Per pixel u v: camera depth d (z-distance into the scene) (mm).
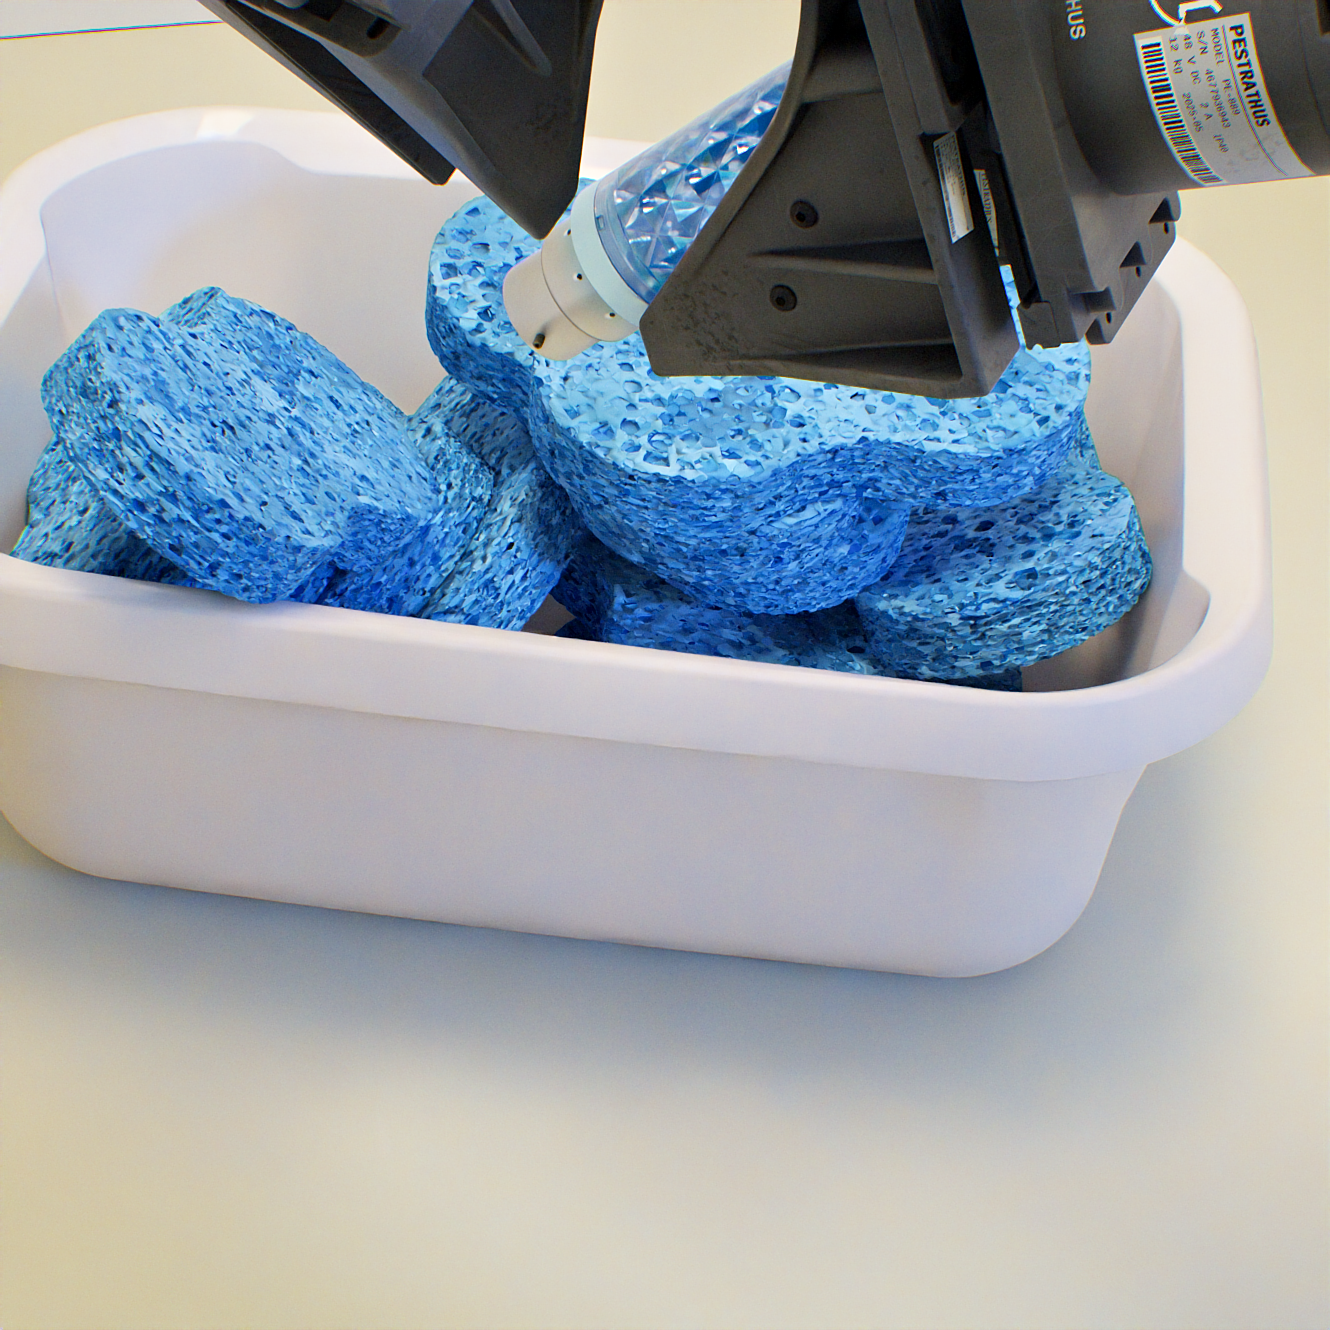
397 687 864
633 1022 952
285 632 862
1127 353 1053
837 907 931
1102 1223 899
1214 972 982
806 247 661
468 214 1003
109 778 931
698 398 928
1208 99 607
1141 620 979
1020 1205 903
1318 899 1010
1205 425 970
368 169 1071
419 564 973
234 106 1079
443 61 618
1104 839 935
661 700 859
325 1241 878
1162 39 605
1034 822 902
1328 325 1278
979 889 922
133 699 909
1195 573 918
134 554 909
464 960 968
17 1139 900
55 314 1033
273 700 869
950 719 855
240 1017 943
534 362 932
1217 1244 895
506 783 913
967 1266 884
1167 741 870
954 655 958
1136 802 1042
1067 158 618
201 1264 869
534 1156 908
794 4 1468
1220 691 878
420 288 1088
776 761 897
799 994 965
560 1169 904
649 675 857
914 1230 894
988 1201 904
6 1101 911
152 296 1088
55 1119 907
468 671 861
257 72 1390
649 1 1462
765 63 1421
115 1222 878
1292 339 1268
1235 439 959
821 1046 948
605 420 919
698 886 931
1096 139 621
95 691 909
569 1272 875
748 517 924
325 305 1093
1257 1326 872
